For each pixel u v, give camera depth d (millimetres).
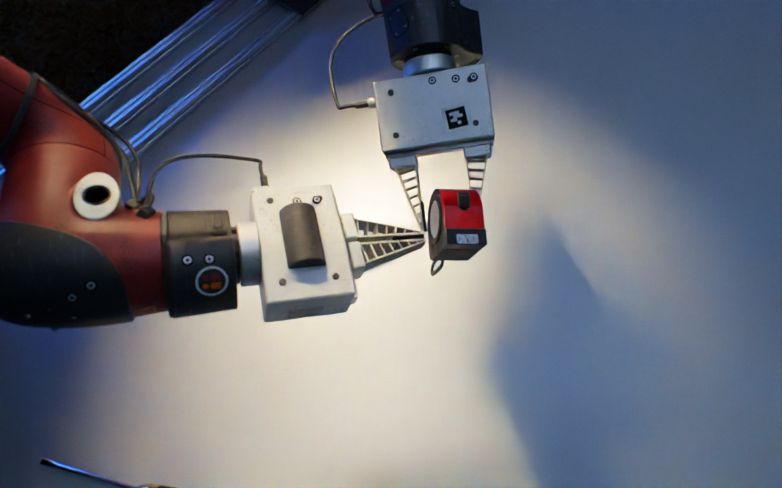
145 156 870
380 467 605
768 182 714
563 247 705
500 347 653
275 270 438
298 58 935
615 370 624
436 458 602
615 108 802
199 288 387
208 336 707
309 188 493
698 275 665
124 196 836
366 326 687
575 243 706
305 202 468
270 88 909
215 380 677
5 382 710
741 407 589
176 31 978
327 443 624
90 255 376
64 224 384
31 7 2163
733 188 716
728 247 678
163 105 920
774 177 716
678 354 624
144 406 672
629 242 697
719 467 565
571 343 645
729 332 629
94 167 436
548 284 684
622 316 653
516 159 780
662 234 697
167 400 672
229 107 899
